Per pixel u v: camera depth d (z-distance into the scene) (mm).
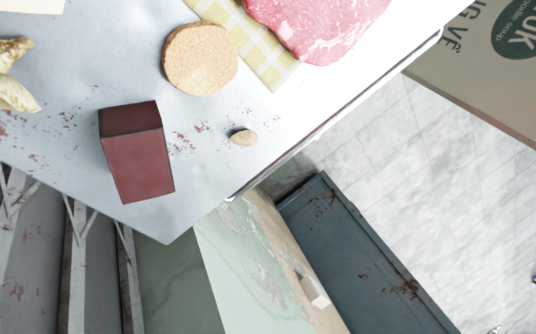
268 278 774
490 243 3198
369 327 1132
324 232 1409
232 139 369
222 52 305
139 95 312
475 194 2460
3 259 400
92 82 290
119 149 280
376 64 399
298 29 314
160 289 571
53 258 494
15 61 260
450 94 907
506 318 5715
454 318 4353
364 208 1995
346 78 394
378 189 1934
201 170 390
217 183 412
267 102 371
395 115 1617
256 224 1024
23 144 298
